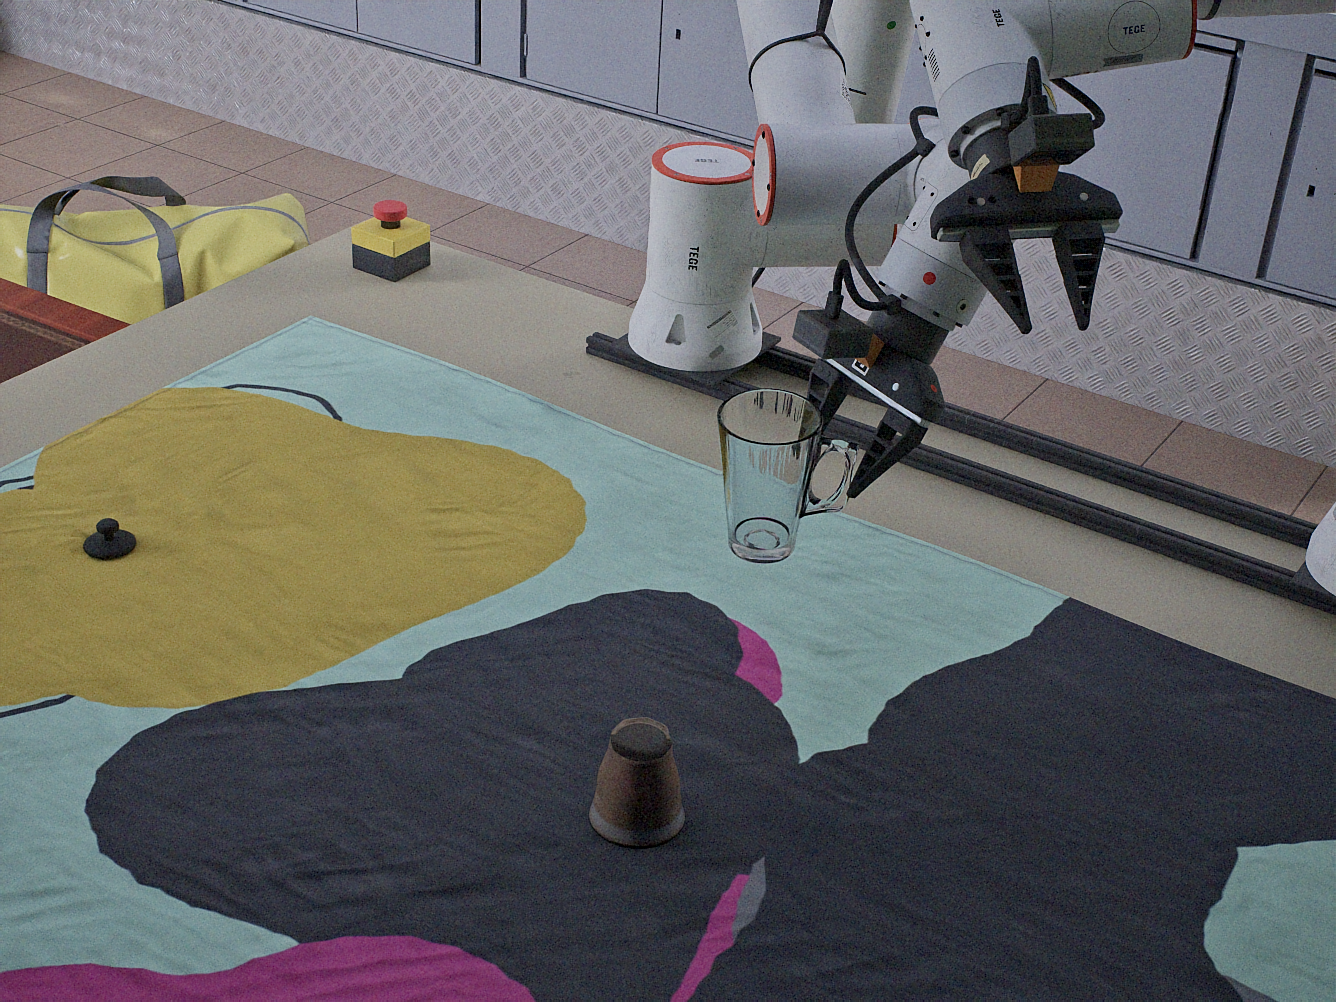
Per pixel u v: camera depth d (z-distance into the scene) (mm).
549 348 2123
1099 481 1928
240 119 5044
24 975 1274
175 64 5095
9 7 5377
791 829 1441
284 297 2201
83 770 1458
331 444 1911
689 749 1512
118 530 1739
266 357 2067
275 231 3664
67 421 1925
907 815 1462
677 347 2027
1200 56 3541
